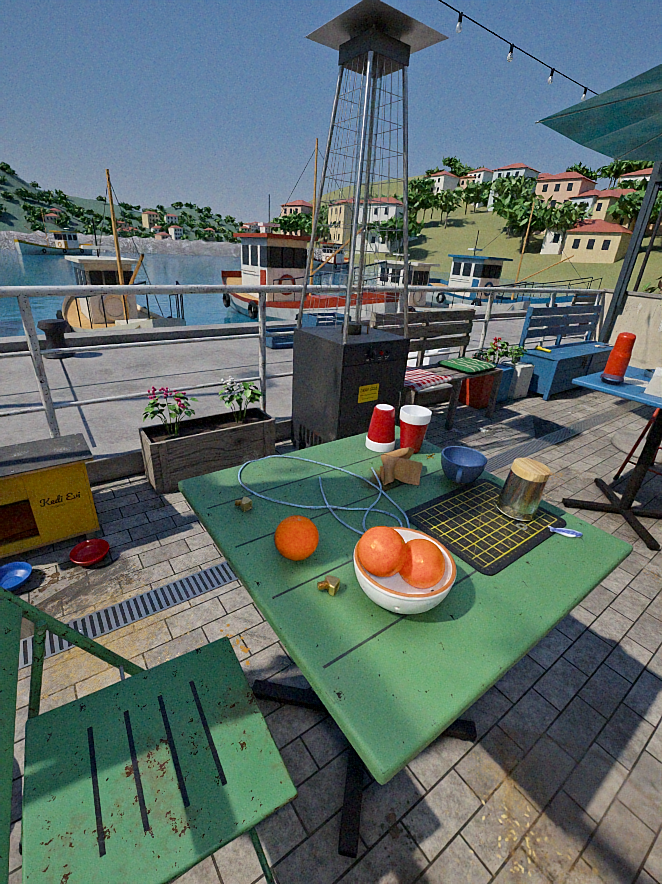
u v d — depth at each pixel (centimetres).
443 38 177.0
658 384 178.0
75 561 159.4
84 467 164.5
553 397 413.9
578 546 78.6
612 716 119.8
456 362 322.7
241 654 132.5
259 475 96.1
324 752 107.4
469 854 89.3
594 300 785.2
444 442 295.8
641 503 233.9
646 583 173.2
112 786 61.6
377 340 223.0
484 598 65.1
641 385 194.5
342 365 212.0
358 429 237.9
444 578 64.0
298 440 266.8
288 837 90.5
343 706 48.1
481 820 95.2
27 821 56.7
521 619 61.6
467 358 339.0
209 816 59.0
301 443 264.4
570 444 306.5
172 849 55.3
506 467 265.6
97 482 219.6
